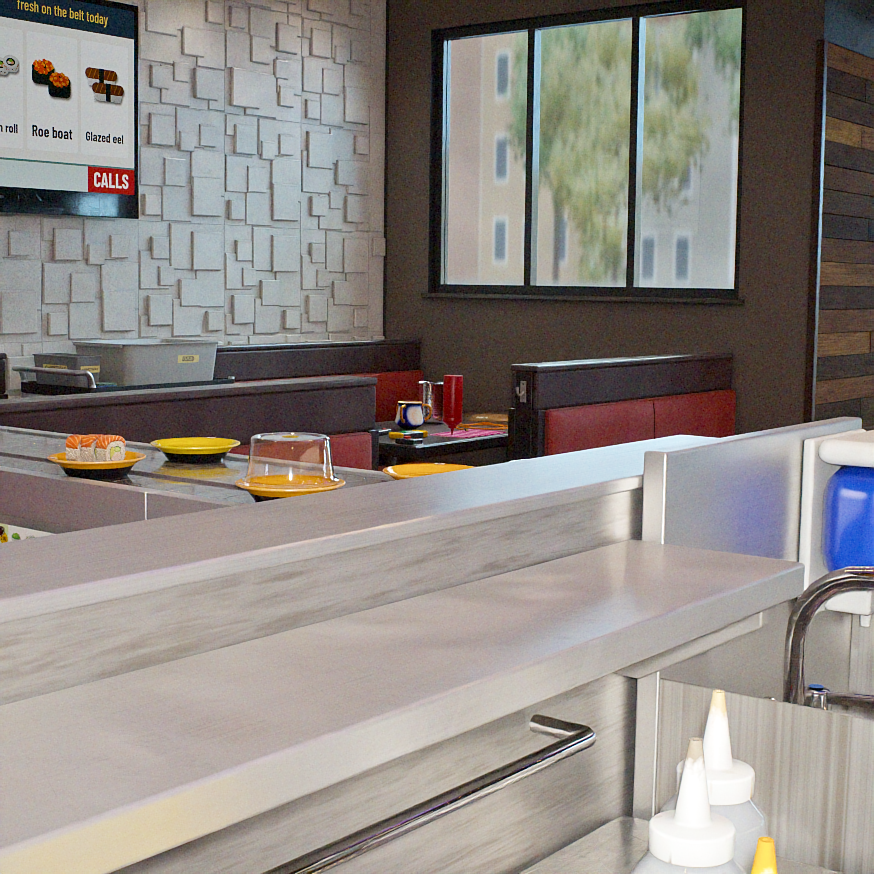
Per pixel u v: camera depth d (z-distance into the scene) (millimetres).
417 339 7114
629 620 858
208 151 6244
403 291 7195
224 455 2368
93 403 3372
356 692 701
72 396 3395
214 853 799
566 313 6605
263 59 6451
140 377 5456
